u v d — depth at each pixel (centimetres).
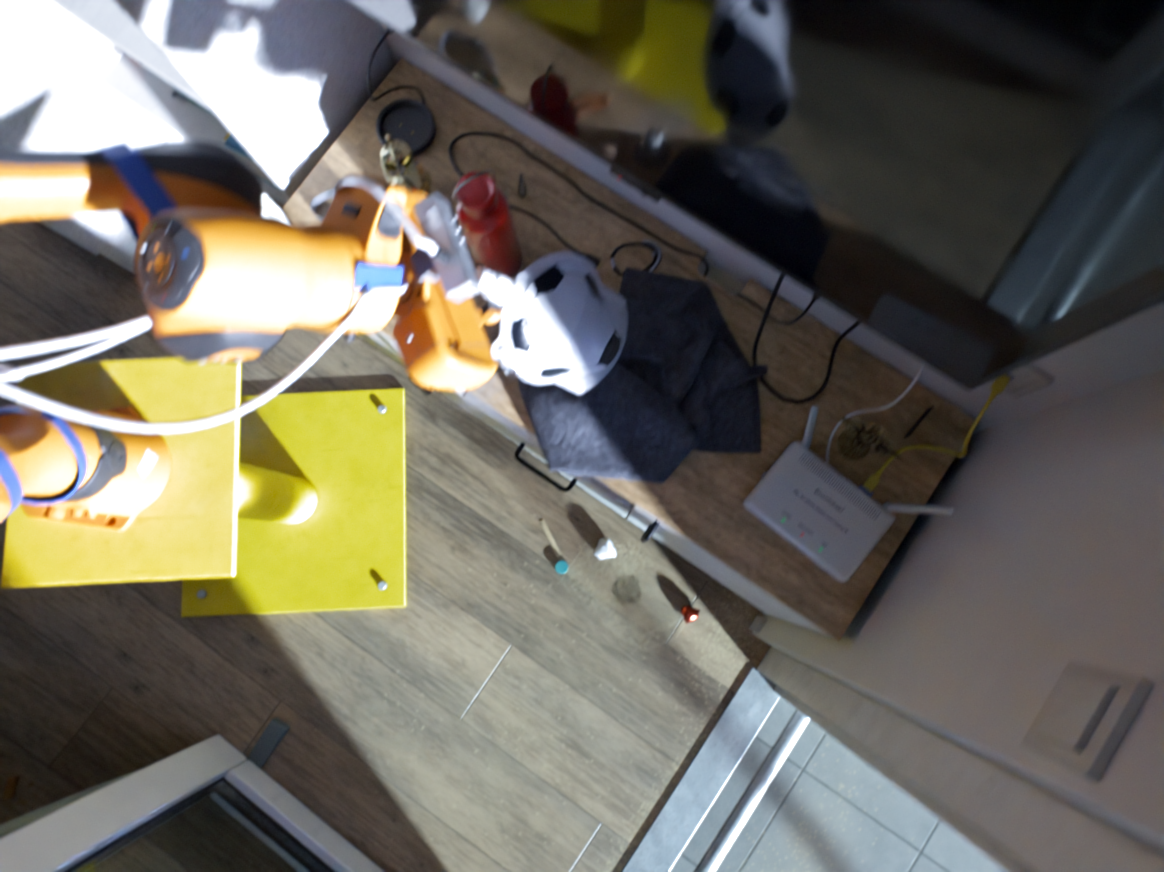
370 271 60.8
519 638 171.5
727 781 166.3
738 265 118.1
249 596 172.6
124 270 186.2
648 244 118.3
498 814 166.0
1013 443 103.1
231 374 115.3
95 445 98.9
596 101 77.4
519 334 80.0
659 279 118.1
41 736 170.1
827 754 166.8
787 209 73.5
